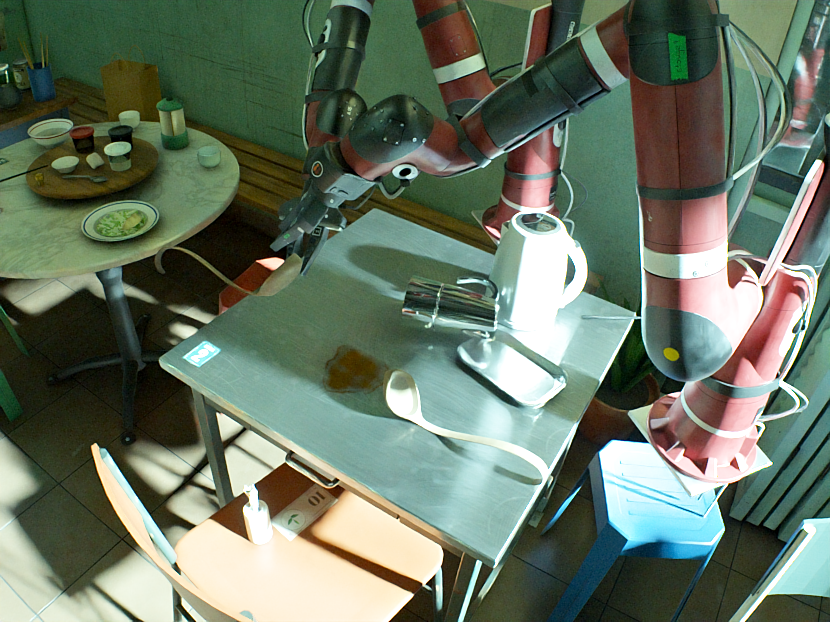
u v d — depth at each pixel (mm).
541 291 1245
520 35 1764
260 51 2320
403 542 1229
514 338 1259
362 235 1538
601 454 1439
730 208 1706
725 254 725
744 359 921
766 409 2008
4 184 1617
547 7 1235
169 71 2656
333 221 1082
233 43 2372
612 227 1923
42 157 1655
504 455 1045
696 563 1705
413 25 1930
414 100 879
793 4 1339
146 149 1724
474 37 1221
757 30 1417
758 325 886
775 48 1415
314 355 1197
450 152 943
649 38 636
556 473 1698
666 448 1053
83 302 2387
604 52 802
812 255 794
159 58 2648
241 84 2462
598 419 1949
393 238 1539
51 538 1598
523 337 1287
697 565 1700
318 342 1227
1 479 1720
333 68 1228
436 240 1547
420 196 2271
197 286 2525
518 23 1748
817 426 1520
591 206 1926
